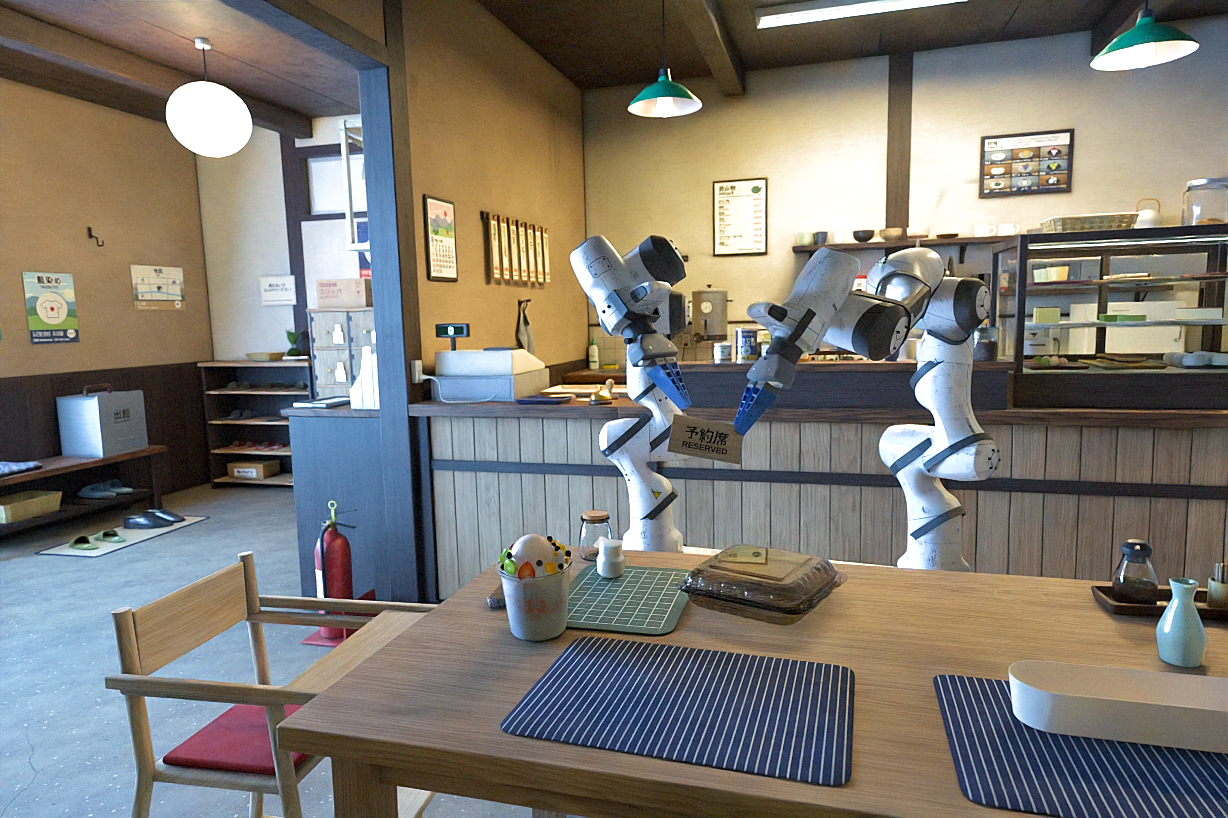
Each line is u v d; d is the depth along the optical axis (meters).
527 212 4.060
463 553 3.010
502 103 3.751
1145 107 4.076
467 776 0.875
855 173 4.500
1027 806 0.756
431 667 1.085
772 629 1.183
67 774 2.128
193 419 5.743
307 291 5.623
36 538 4.490
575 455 2.831
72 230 4.850
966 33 4.080
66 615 3.286
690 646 1.130
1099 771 0.808
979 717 0.915
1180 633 1.032
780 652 1.104
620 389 3.251
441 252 3.163
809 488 2.609
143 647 1.318
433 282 3.128
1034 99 4.209
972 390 2.397
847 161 4.505
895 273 1.454
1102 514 2.374
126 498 4.839
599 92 4.859
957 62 4.290
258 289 5.738
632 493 1.954
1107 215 2.400
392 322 2.916
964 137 4.323
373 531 3.119
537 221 4.195
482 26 3.538
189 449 5.711
